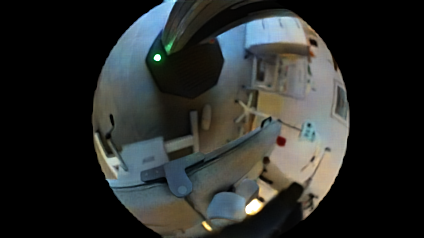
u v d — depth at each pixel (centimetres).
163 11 20.3
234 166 20.0
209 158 23.0
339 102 32.5
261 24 57.1
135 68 35.4
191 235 26.1
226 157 21.9
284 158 117.8
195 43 34.1
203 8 7.7
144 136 55.9
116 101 31.6
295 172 98.7
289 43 47.8
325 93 53.0
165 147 65.3
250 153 24.5
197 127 83.3
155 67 31.1
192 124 78.4
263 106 139.4
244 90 122.0
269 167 143.2
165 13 23.5
